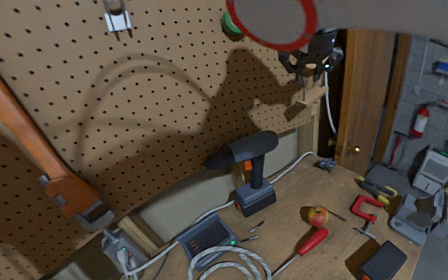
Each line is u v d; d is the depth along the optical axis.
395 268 0.320
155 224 0.474
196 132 0.339
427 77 1.324
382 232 0.454
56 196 0.129
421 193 1.872
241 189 0.493
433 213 0.357
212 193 0.616
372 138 1.256
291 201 0.558
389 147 2.214
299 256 0.412
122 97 0.184
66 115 0.121
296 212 0.522
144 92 0.211
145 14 0.131
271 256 0.413
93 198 0.186
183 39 0.204
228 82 0.329
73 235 0.185
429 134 1.684
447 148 1.586
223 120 0.375
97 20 0.089
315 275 0.373
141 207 0.412
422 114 1.515
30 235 0.112
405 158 2.112
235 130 0.416
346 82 0.530
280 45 0.116
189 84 0.268
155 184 0.316
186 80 0.259
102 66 0.131
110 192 0.236
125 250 0.294
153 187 0.314
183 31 0.194
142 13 0.127
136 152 0.253
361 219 0.494
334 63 0.274
